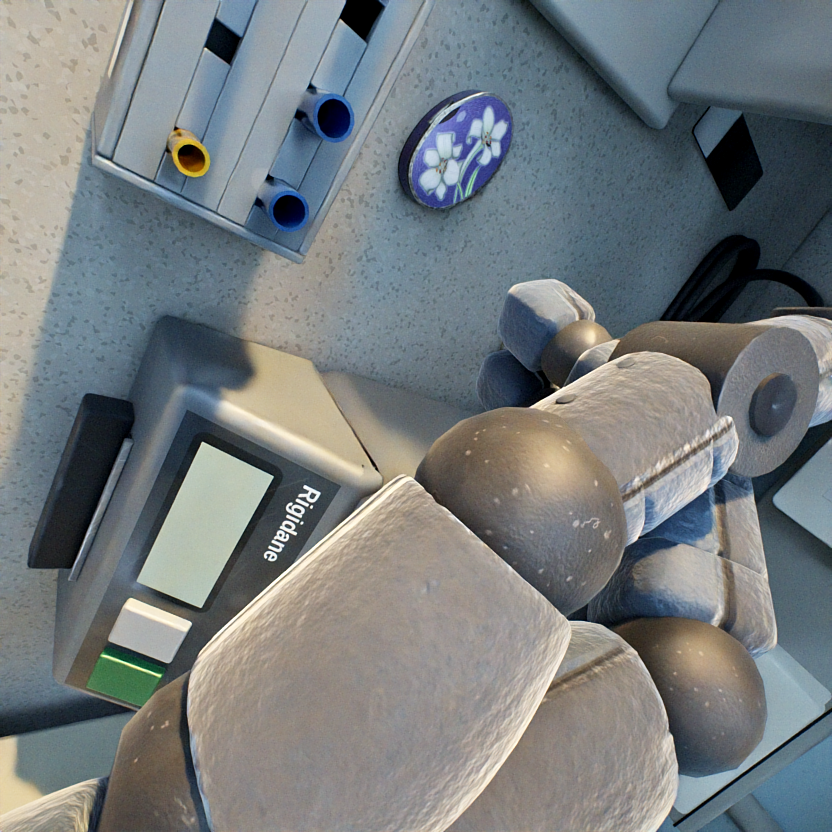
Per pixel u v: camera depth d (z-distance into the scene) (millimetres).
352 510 166
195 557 170
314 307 215
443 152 188
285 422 160
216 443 153
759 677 54
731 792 310
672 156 256
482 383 119
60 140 146
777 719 270
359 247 208
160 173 109
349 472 160
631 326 325
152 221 169
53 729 270
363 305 225
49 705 288
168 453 155
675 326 62
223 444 154
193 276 185
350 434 178
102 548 176
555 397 56
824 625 289
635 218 270
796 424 57
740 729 51
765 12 186
